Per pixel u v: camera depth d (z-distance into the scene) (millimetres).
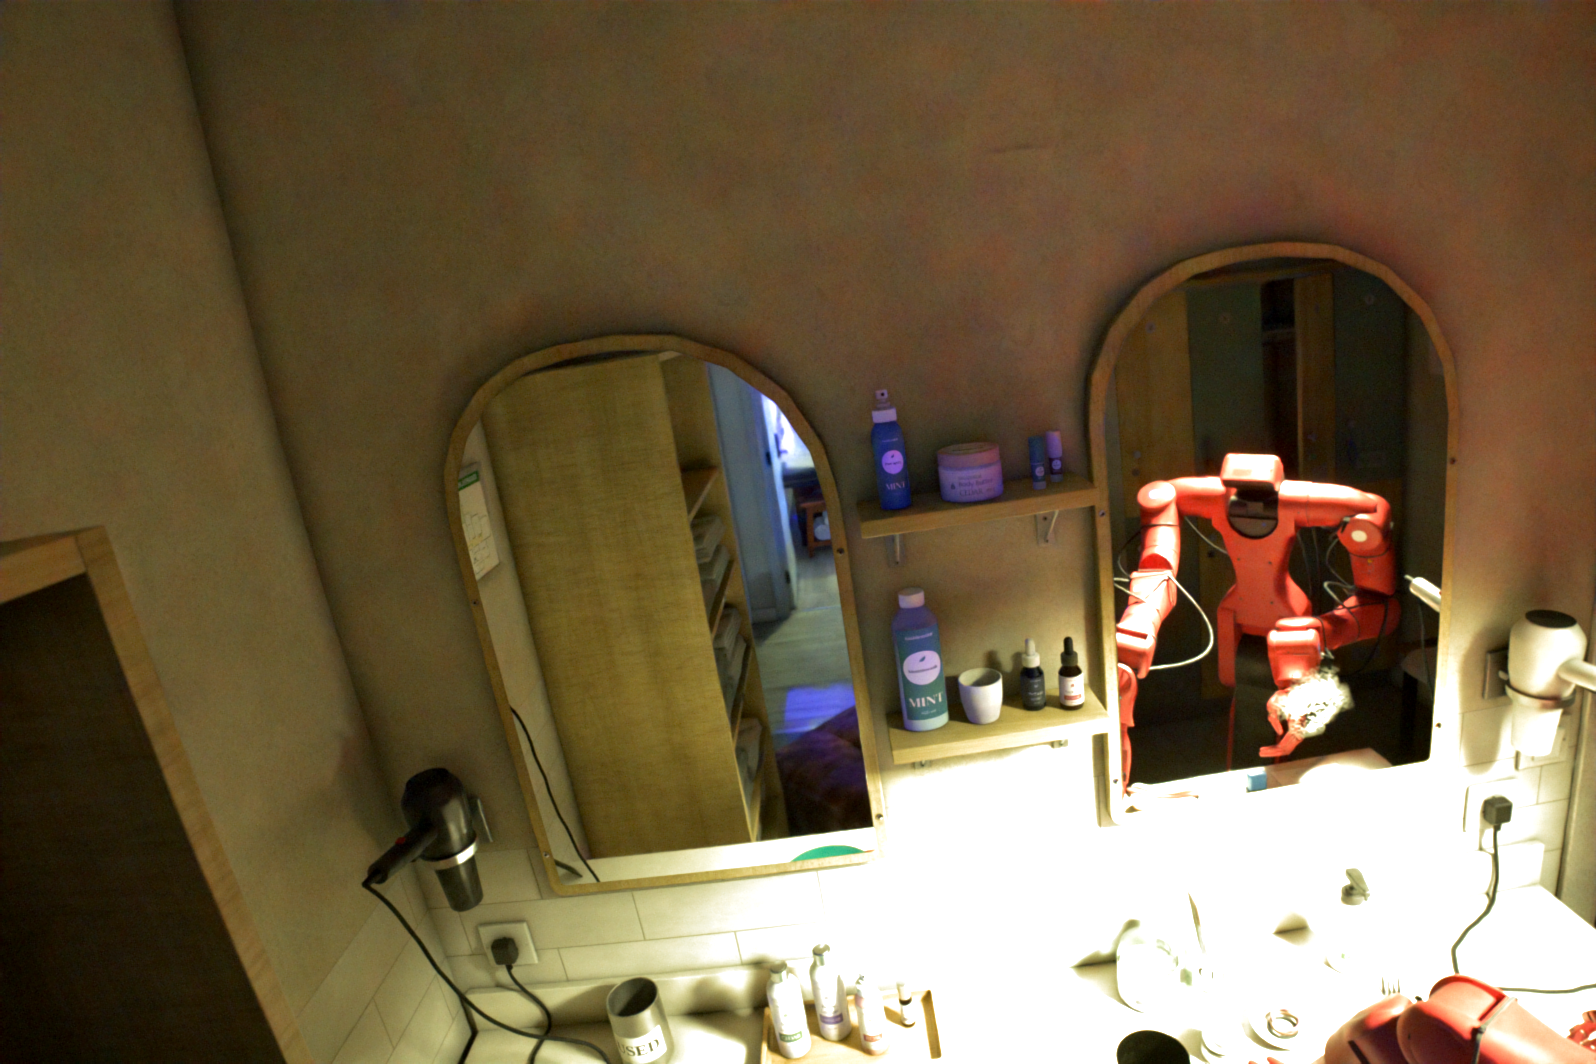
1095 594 1165
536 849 1264
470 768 1230
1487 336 1078
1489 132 1014
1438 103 1006
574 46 992
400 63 994
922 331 1079
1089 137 1020
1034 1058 1148
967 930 1301
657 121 1015
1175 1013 1180
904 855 1266
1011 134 1020
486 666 1189
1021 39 992
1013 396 1099
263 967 417
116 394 835
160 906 394
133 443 851
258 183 1027
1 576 309
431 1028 1235
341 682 1170
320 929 1029
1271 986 1193
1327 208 1039
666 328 1077
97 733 370
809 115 1014
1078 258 1056
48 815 382
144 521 853
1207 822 1256
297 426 1105
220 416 993
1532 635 1086
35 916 397
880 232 1049
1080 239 1050
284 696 1041
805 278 1062
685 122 1016
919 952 1293
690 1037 1276
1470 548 1151
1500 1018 707
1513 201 1035
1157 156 1025
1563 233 1044
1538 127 1012
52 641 359
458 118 1011
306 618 1112
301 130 1012
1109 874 1278
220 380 1001
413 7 979
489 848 1264
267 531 1056
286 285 1059
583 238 1049
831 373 1091
